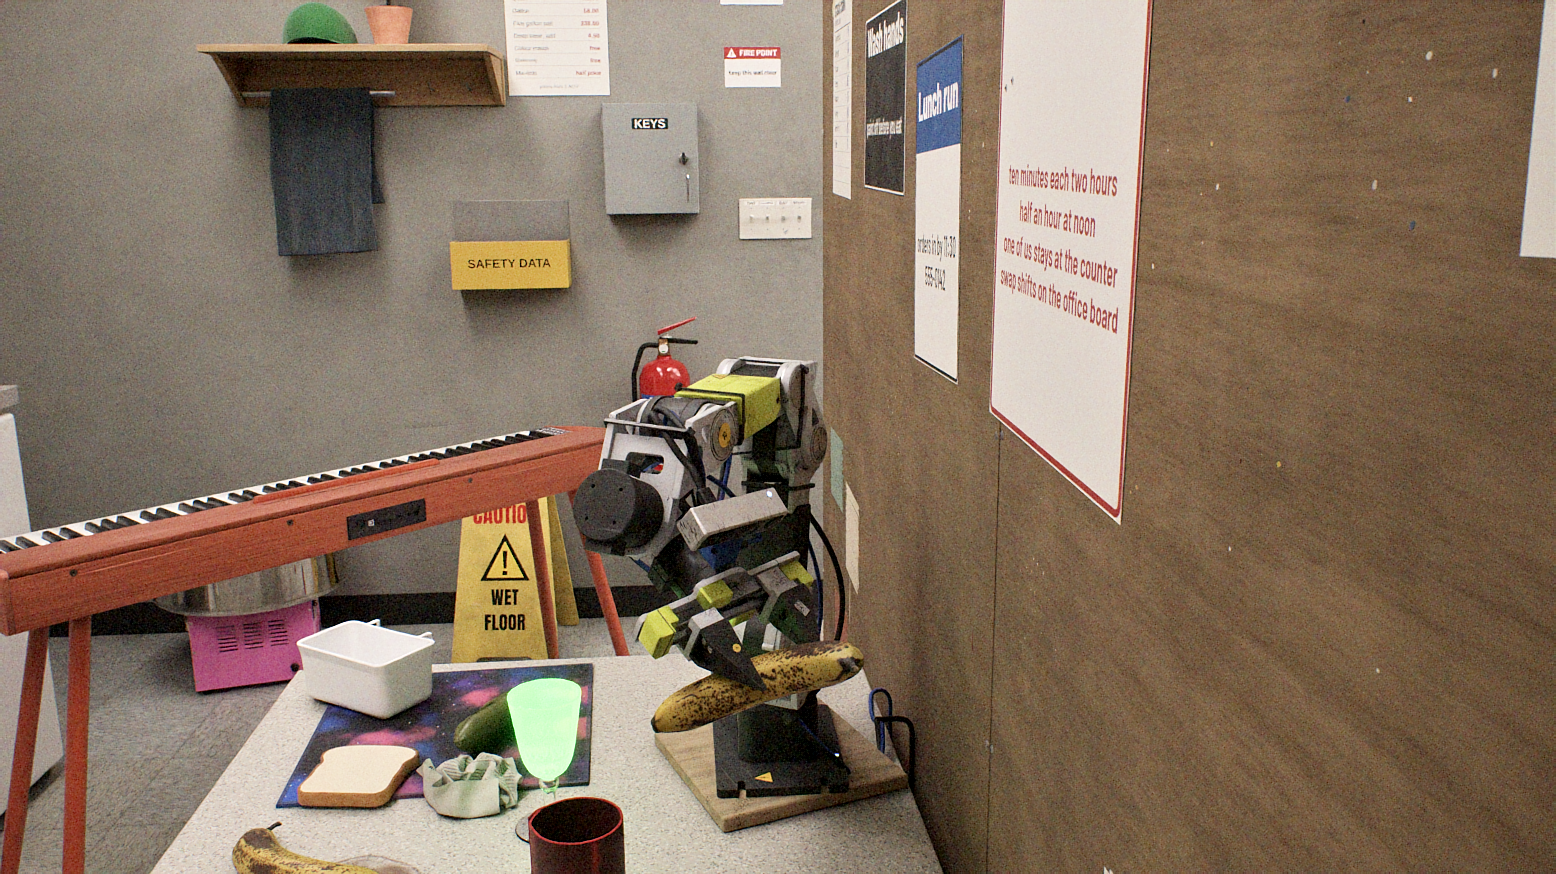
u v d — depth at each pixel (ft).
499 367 11.654
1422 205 1.299
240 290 11.319
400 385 11.620
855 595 5.952
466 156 11.215
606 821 3.299
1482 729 1.222
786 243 11.608
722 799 3.817
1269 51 1.628
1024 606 2.907
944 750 3.895
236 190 11.126
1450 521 1.265
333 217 10.906
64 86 10.827
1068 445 2.528
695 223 11.503
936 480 3.913
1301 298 1.560
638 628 3.024
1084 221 2.391
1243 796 1.762
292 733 4.406
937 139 3.752
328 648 4.739
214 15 10.795
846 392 6.099
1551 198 1.103
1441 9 1.258
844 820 3.786
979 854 3.442
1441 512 1.280
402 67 10.951
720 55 11.194
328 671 4.543
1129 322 2.161
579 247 11.469
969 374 3.416
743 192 11.475
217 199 11.130
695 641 3.020
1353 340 1.441
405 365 11.583
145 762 9.341
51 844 8.211
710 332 11.736
